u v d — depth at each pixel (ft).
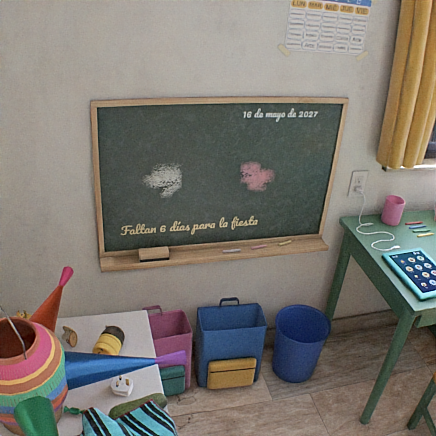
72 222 5.624
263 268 6.739
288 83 5.371
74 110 4.930
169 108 5.164
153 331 6.516
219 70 5.099
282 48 5.125
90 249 5.882
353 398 6.737
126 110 5.054
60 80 4.722
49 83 4.707
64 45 4.544
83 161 5.260
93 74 4.782
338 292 7.026
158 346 6.075
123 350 4.182
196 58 4.967
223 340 6.321
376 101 5.768
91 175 5.374
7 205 5.289
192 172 5.647
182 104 5.176
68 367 3.274
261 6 4.824
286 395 6.744
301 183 6.109
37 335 3.150
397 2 5.120
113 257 5.950
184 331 6.557
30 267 5.798
